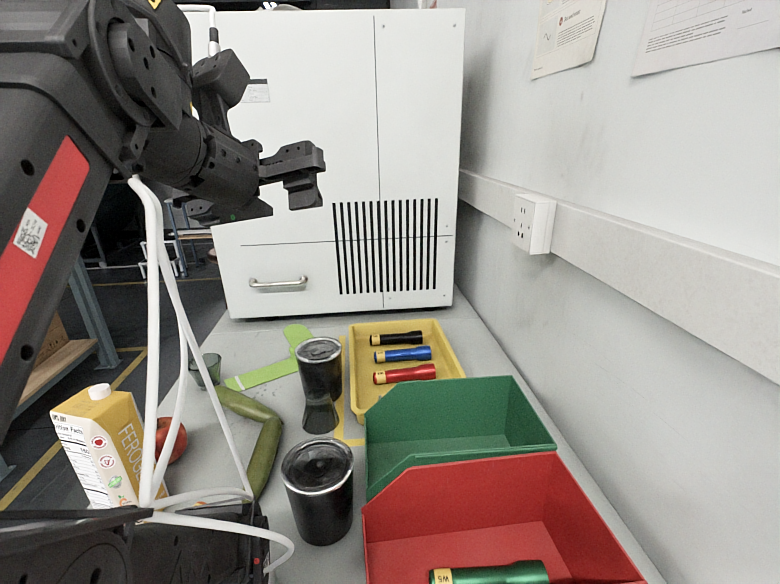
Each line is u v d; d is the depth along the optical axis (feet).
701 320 1.203
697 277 1.208
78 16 0.560
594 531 1.278
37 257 0.473
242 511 1.139
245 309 3.390
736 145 1.144
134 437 1.553
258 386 2.628
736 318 1.091
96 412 1.434
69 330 9.483
